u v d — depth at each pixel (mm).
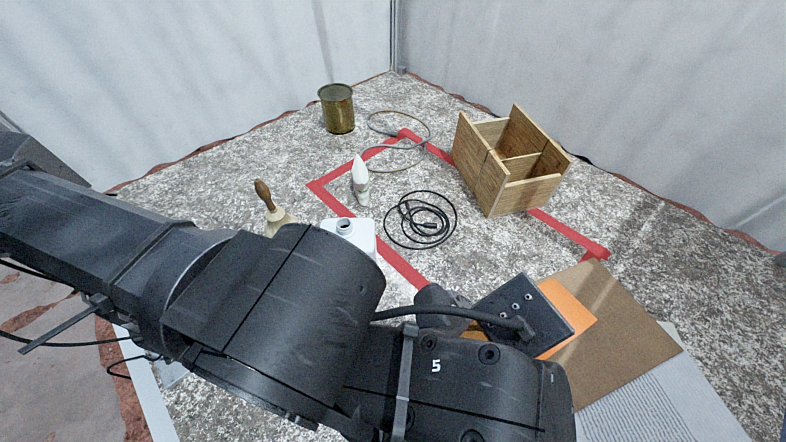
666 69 624
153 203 735
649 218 720
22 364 1170
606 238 681
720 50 561
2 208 140
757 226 672
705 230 698
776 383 497
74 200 142
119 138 719
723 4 524
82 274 117
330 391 93
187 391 481
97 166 721
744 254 657
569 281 607
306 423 83
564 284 601
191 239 111
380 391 107
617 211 733
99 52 610
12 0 508
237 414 462
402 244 665
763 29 514
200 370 82
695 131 650
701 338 542
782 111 548
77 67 610
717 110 607
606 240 677
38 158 182
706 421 462
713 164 659
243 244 113
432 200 750
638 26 624
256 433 448
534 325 161
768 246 666
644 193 773
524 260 642
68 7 549
